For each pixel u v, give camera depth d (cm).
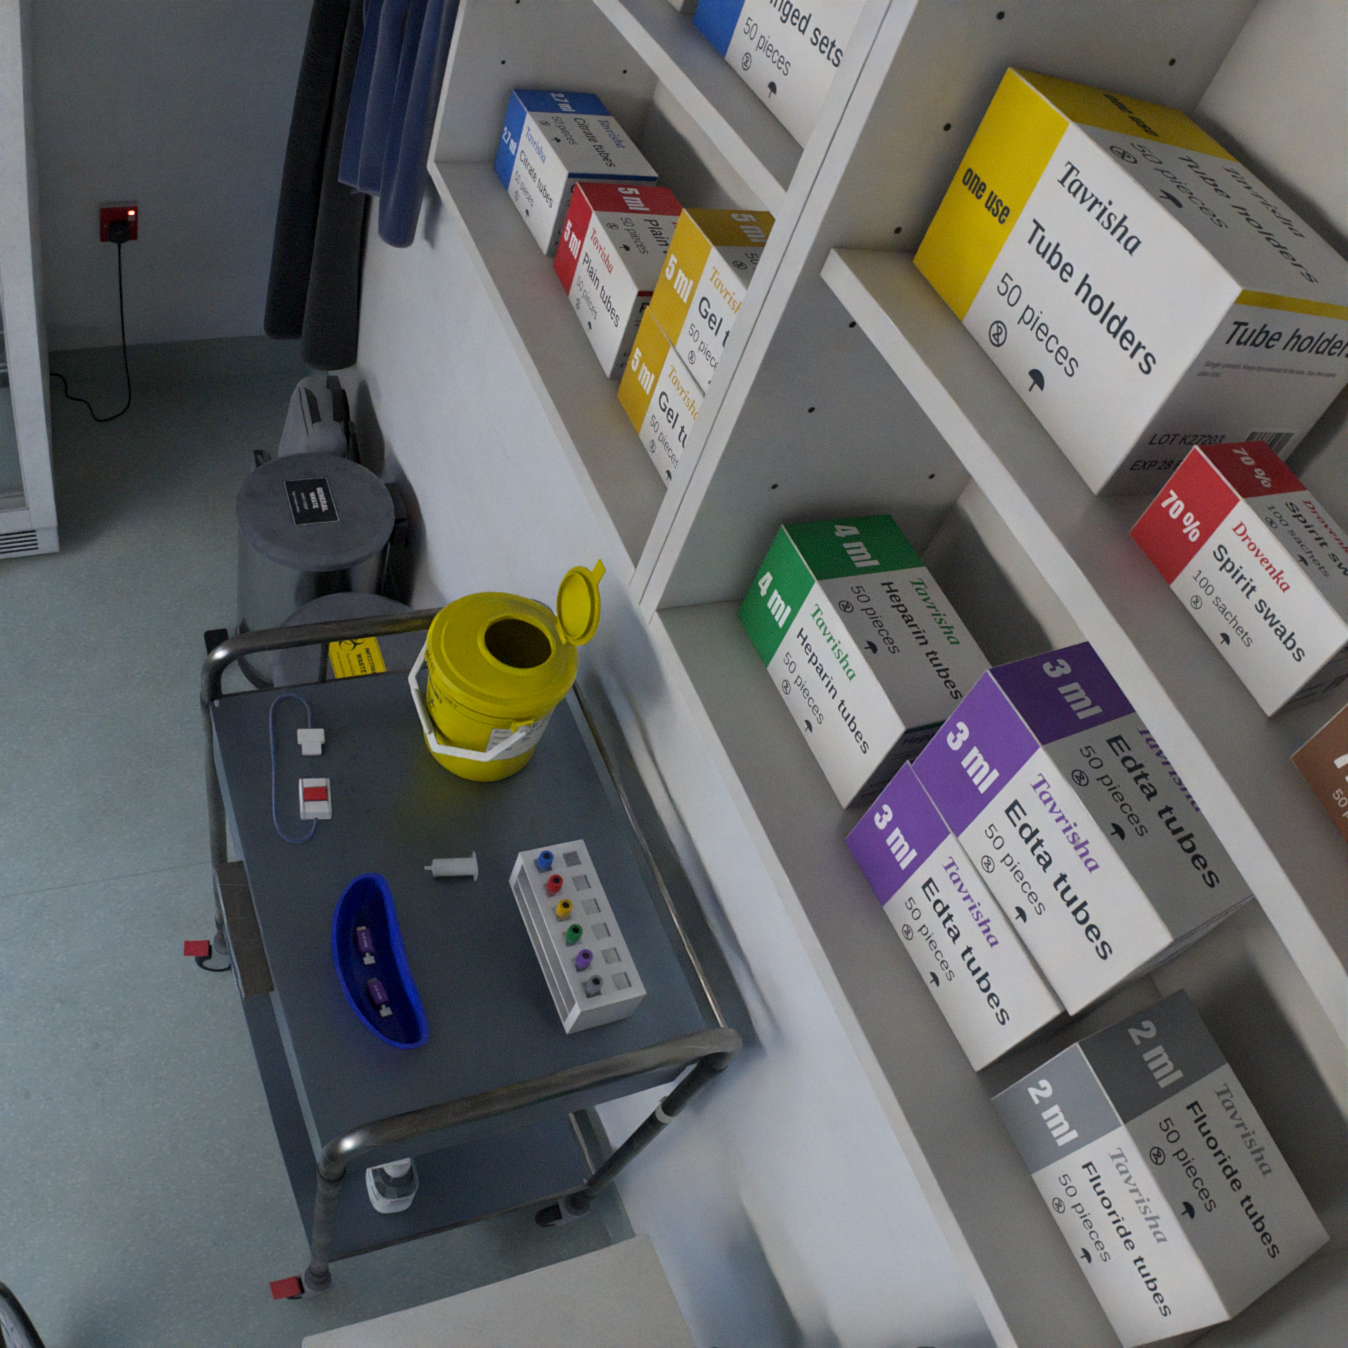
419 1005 112.8
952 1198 58.8
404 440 221.4
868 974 66.4
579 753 142.5
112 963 185.4
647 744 142.7
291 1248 165.7
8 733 205.1
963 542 83.2
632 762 147.4
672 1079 129.4
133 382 271.8
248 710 132.5
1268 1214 52.8
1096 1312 56.3
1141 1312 53.9
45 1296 148.5
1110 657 46.2
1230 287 42.6
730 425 67.7
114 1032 178.1
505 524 176.7
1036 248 51.9
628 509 85.2
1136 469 50.3
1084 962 56.0
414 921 122.5
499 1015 118.6
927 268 59.1
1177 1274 51.5
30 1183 158.2
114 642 225.1
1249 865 41.0
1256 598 44.5
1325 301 44.8
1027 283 52.8
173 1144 170.0
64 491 244.9
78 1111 168.0
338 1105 107.6
